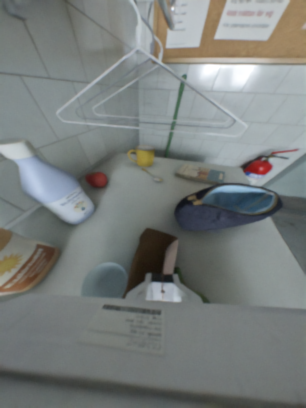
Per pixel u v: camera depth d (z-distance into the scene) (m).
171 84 0.672
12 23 0.206
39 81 0.264
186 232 0.293
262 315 0.062
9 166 0.256
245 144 0.842
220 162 0.997
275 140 0.783
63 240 0.267
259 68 0.560
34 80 0.255
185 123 0.817
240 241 0.280
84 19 0.316
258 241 0.281
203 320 0.060
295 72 0.547
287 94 0.607
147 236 0.267
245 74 0.584
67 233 0.281
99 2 0.342
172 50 0.566
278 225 1.290
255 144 0.828
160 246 0.245
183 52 0.563
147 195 0.394
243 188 0.292
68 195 0.227
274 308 0.067
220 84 0.630
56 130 0.329
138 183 0.444
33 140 0.285
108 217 0.320
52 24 0.257
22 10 0.202
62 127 0.343
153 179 0.468
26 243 0.174
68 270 0.223
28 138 0.274
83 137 0.426
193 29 0.507
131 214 0.331
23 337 0.053
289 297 0.204
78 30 0.310
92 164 0.514
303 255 1.050
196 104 0.720
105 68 0.432
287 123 0.700
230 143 0.858
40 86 0.268
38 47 0.247
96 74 0.402
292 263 0.246
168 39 0.542
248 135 0.793
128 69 0.567
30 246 0.179
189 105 0.731
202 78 0.627
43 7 0.237
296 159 0.849
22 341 0.051
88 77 0.376
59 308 0.068
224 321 0.059
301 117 0.666
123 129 0.686
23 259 0.169
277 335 0.052
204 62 0.571
